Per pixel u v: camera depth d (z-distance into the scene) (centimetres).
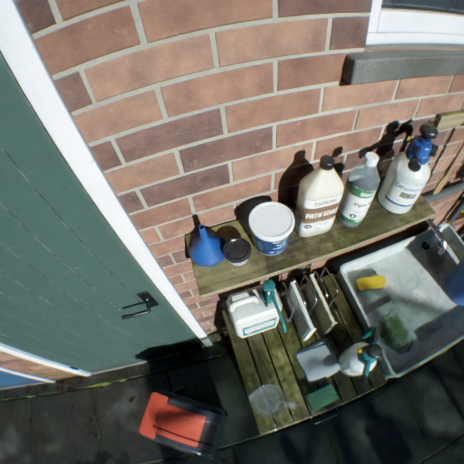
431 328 104.6
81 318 107.5
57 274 79.4
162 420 123.1
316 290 105.8
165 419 123.3
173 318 132.6
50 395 176.1
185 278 103.0
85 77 40.1
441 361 158.8
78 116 44.7
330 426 149.9
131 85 43.6
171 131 53.5
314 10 40.0
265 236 65.9
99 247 75.2
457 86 60.8
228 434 155.3
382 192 76.7
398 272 122.3
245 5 37.5
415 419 141.2
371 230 74.6
